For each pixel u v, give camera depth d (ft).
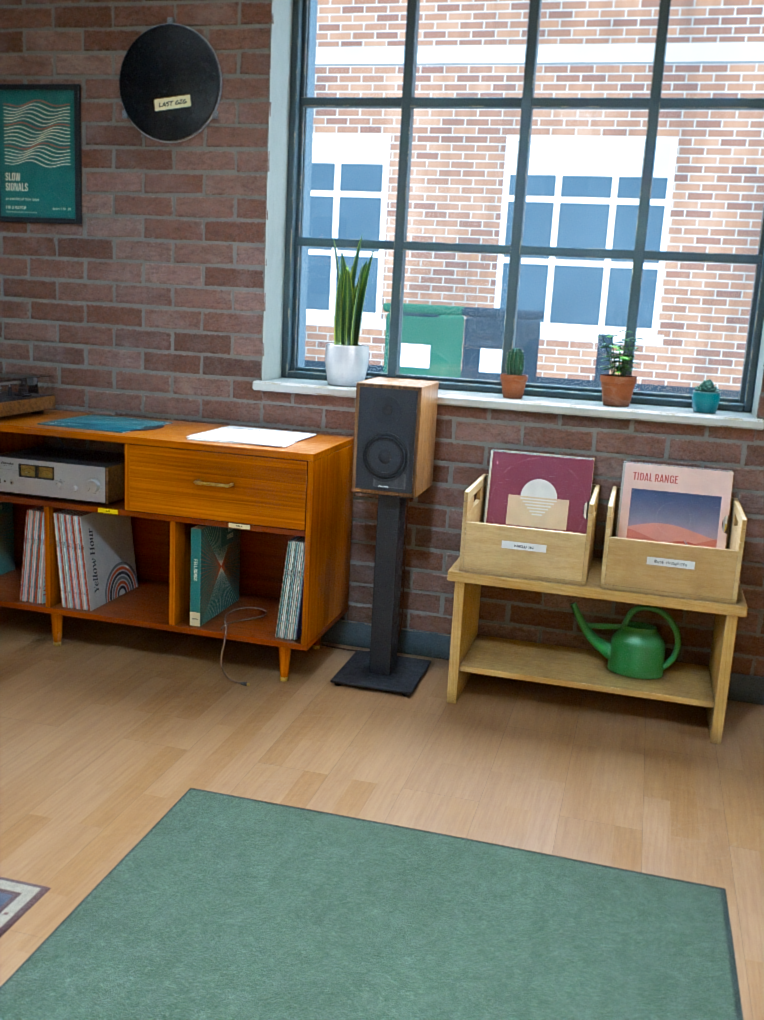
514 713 9.892
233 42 10.628
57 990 5.669
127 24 10.890
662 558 9.215
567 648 10.691
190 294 11.294
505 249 10.980
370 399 9.741
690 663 10.599
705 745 9.389
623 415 10.165
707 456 10.157
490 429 10.690
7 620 11.802
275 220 11.151
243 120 10.754
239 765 8.506
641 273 10.649
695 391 10.189
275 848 7.232
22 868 6.854
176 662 10.764
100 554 10.963
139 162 11.159
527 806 8.069
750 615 10.345
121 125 11.138
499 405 10.478
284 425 11.304
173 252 11.261
